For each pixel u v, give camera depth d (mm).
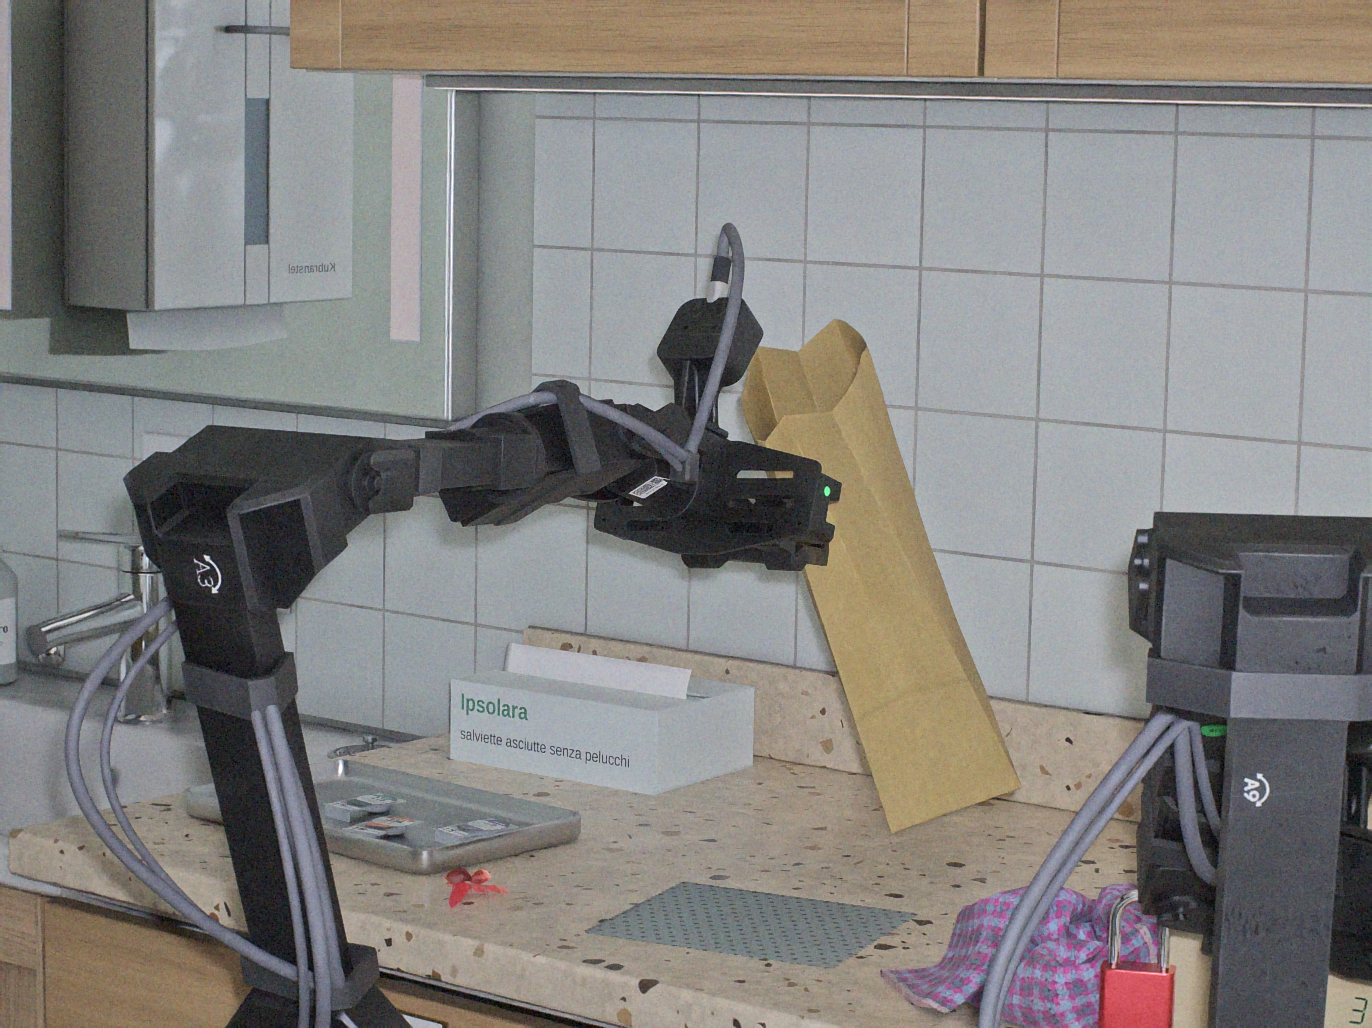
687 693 2239
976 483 2179
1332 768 1103
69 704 2654
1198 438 2069
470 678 2275
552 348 2403
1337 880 1419
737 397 2299
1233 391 2050
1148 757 1231
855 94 1980
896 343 2209
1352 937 1456
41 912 2140
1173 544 1106
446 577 2492
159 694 2583
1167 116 2061
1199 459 2070
